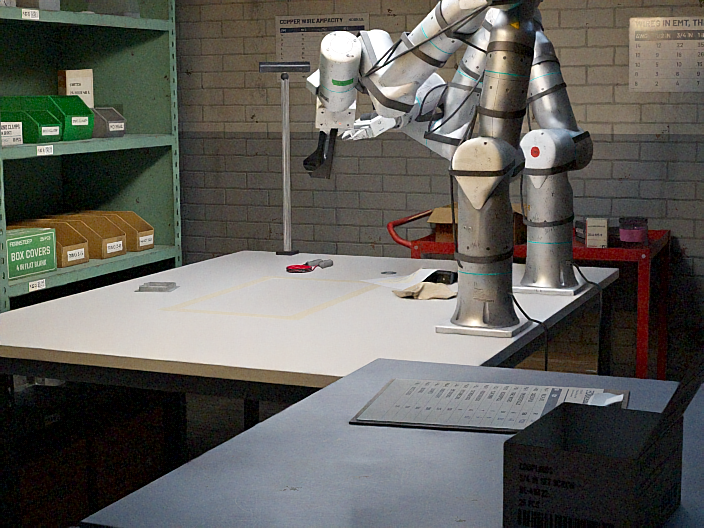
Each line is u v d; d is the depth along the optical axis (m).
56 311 3.116
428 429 1.442
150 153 3.983
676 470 1.148
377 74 2.939
